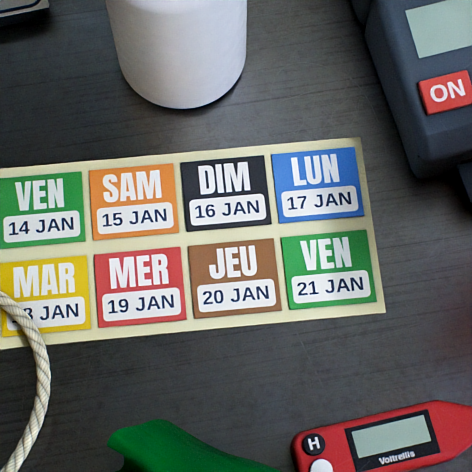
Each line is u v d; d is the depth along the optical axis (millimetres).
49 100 618
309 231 594
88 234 593
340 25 634
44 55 627
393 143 612
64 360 572
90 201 598
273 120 615
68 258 587
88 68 625
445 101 569
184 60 557
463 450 547
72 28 633
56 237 591
